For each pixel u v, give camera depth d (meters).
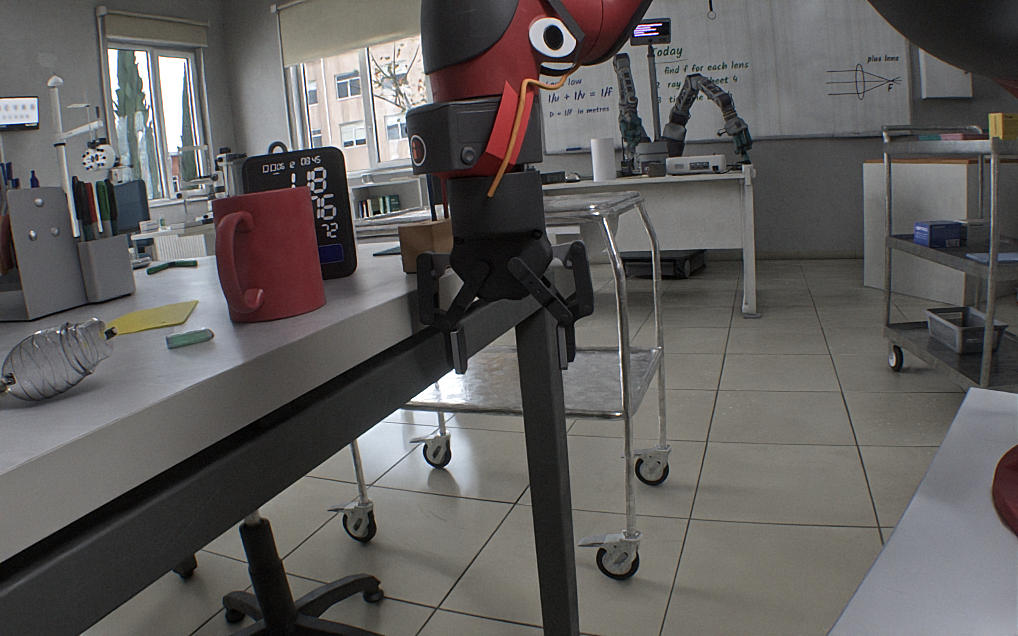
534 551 1.456
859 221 4.632
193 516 0.328
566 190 3.654
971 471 0.383
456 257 0.521
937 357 1.951
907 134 4.316
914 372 2.249
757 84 4.653
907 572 0.299
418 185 5.595
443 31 0.448
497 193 0.478
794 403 2.126
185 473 0.335
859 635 0.262
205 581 1.397
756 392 2.270
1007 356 1.861
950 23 0.184
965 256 1.822
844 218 4.671
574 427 2.151
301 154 0.652
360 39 5.742
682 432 2.015
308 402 0.440
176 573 1.430
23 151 4.343
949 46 0.197
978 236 1.989
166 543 0.308
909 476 1.535
